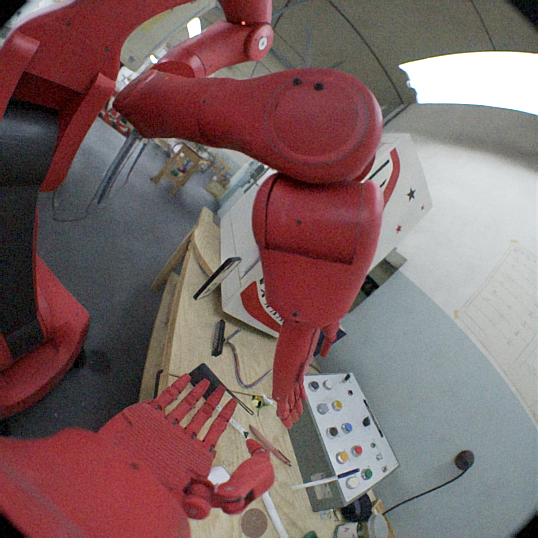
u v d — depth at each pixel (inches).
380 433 14.37
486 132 21.88
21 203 5.56
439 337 19.42
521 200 14.17
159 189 103.55
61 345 14.60
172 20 17.12
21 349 7.65
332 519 7.69
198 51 7.40
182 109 5.50
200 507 1.97
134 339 36.22
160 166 135.56
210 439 5.30
